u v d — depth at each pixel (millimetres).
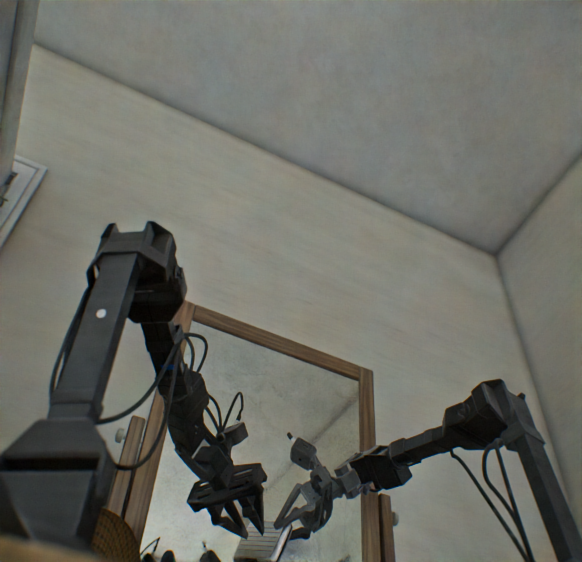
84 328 593
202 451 932
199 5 2091
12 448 503
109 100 2197
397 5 2056
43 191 1758
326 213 2364
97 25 2156
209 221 2010
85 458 493
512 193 2533
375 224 2477
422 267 2426
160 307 743
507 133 2351
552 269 2346
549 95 2239
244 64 2223
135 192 1937
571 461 1960
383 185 2541
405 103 2291
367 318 2056
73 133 1987
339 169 2500
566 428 2025
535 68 2175
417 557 1526
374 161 2466
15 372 1361
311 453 1088
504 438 800
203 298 1771
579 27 2072
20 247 1591
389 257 2364
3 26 1229
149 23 2142
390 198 2582
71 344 644
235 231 2038
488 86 2229
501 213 2603
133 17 2131
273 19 2109
